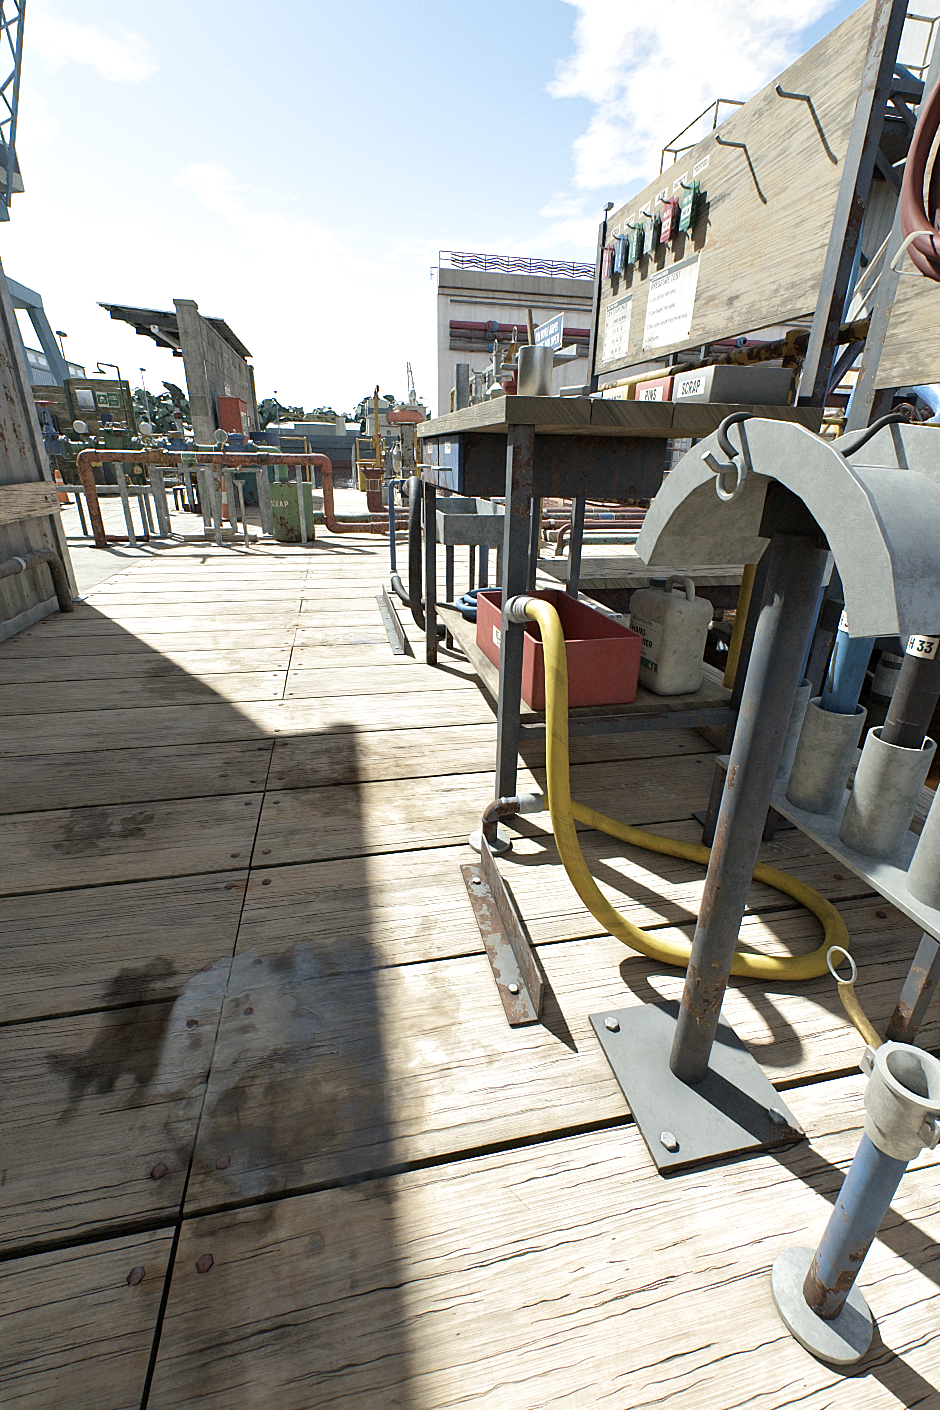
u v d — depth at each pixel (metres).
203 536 5.657
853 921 1.134
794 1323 0.594
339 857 1.288
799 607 0.570
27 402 2.998
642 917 1.131
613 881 1.227
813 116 1.155
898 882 0.902
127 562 4.543
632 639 1.372
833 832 1.021
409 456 7.592
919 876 0.861
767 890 1.209
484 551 3.663
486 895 1.171
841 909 1.164
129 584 3.817
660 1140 0.751
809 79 1.159
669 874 1.251
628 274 1.885
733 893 0.697
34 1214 0.676
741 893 0.698
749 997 0.968
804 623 0.577
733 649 1.781
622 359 1.959
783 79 1.222
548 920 1.120
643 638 1.505
